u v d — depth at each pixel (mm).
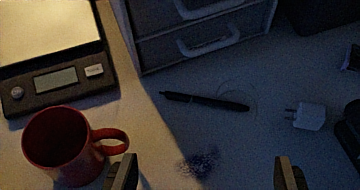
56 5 611
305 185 200
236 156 528
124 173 208
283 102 563
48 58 580
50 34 585
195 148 535
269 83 578
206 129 547
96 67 571
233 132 544
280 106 560
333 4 545
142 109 565
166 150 535
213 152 531
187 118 556
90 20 595
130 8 510
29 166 532
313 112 508
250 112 557
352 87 570
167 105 567
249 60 597
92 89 564
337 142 533
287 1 606
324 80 577
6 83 565
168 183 514
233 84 579
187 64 597
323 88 571
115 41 622
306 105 513
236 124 549
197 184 512
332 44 605
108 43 620
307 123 518
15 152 542
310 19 566
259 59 597
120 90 581
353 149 513
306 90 570
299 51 601
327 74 581
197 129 548
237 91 573
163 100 571
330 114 552
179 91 577
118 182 202
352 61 568
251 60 597
